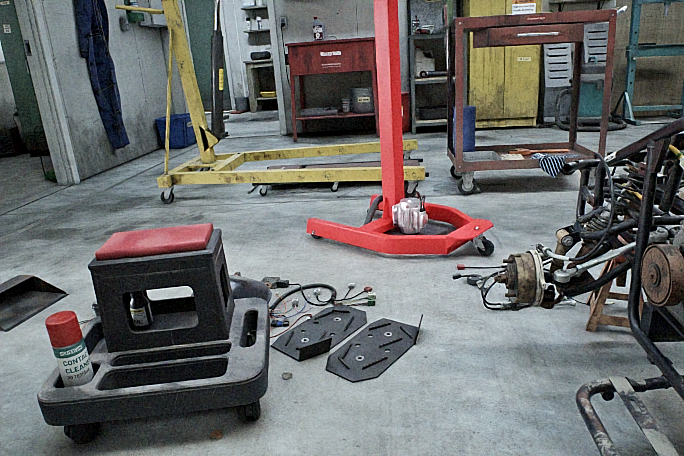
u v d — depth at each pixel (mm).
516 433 948
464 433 959
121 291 1027
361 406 1058
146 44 4625
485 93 4417
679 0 4139
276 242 2070
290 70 4451
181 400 943
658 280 796
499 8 4171
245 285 1396
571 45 4622
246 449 958
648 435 699
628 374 1088
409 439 955
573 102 2725
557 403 1019
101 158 3863
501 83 4376
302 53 4389
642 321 954
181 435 1005
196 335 1077
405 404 1054
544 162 2420
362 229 1892
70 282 1808
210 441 984
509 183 2715
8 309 1614
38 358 1318
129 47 4317
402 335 1308
